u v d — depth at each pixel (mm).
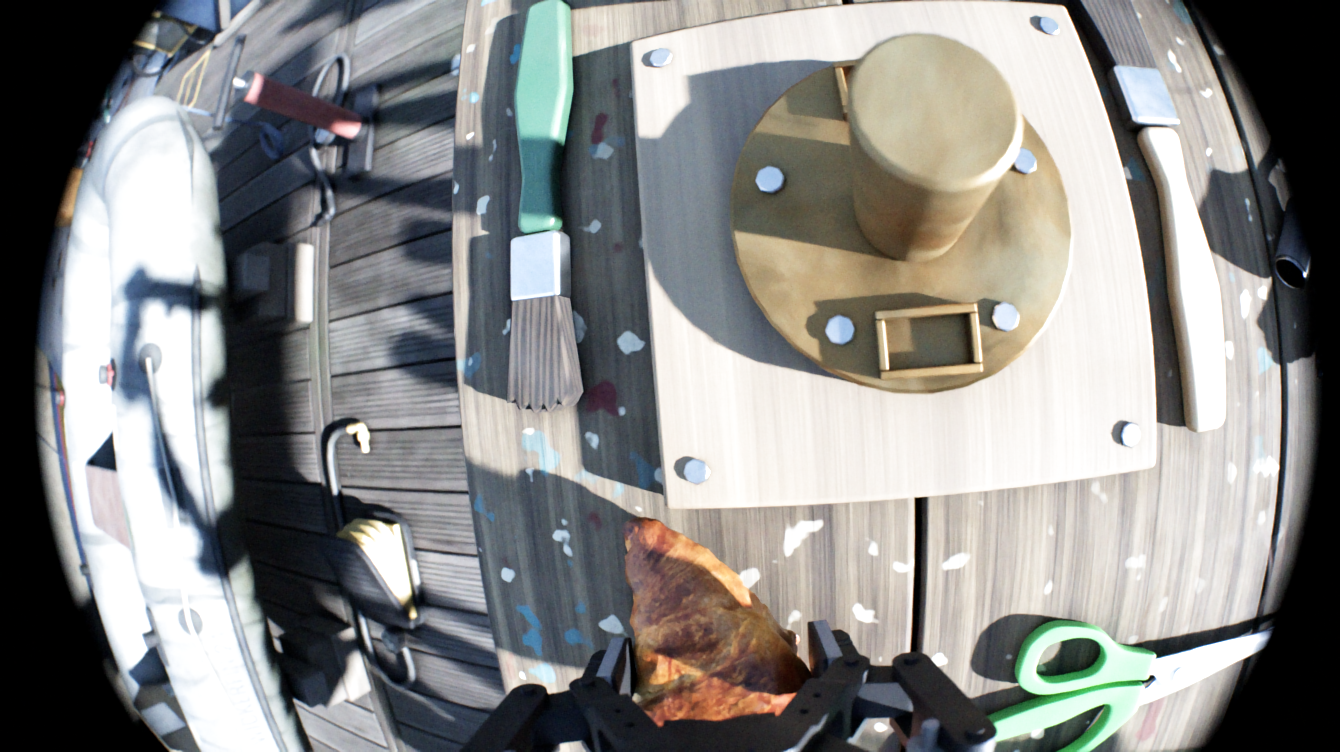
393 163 1288
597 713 138
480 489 270
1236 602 157
